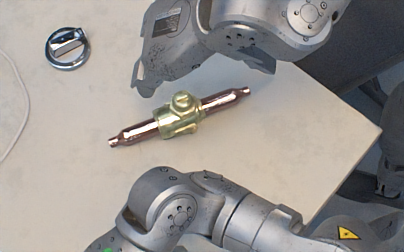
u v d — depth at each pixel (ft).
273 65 2.241
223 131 2.739
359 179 5.201
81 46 2.843
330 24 1.881
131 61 2.853
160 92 2.802
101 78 2.829
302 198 2.639
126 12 2.932
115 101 2.792
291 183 2.661
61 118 2.772
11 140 2.744
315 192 2.646
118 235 1.987
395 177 4.393
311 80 2.807
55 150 2.726
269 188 2.655
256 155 2.702
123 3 2.947
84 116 2.773
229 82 2.811
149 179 1.973
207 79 2.818
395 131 3.489
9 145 2.737
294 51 1.858
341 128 2.734
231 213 1.992
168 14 2.022
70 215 2.634
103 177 2.684
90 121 2.765
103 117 2.770
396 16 4.114
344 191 5.231
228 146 2.717
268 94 2.790
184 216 1.954
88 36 2.896
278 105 2.773
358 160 2.691
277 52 1.898
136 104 2.786
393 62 4.081
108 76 2.831
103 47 2.877
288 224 1.944
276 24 1.810
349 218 1.995
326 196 2.640
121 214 1.993
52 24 2.919
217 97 2.684
